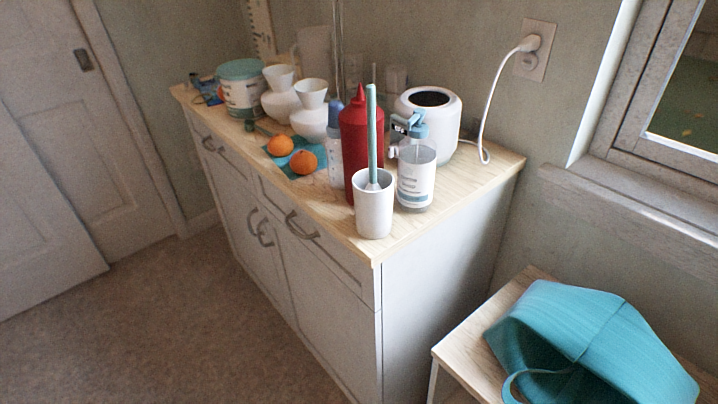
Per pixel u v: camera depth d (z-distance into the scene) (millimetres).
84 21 1387
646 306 836
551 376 760
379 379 995
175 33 1595
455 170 865
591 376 759
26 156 1484
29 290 1719
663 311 811
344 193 823
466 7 864
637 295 841
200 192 2007
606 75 744
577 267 930
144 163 1810
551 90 796
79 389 1467
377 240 712
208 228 2123
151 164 1771
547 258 988
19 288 1689
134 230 1936
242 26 1749
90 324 1687
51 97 1481
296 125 927
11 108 1422
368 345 925
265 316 1672
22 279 1680
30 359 1573
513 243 1057
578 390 736
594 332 695
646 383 634
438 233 818
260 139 1015
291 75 993
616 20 659
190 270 1896
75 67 1484
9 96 1403
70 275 1801
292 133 1031
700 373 776
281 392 1419
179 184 1915
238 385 1448
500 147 927
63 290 1814
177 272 1891
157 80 1635
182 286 1823
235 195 1338
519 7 774
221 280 1838
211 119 1118
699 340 779
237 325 1645
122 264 1951
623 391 633
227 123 1094
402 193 743
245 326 1640
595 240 863
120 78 1534
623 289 861
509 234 1054
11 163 1465
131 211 1882
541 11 745
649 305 829
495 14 819
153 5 1502
